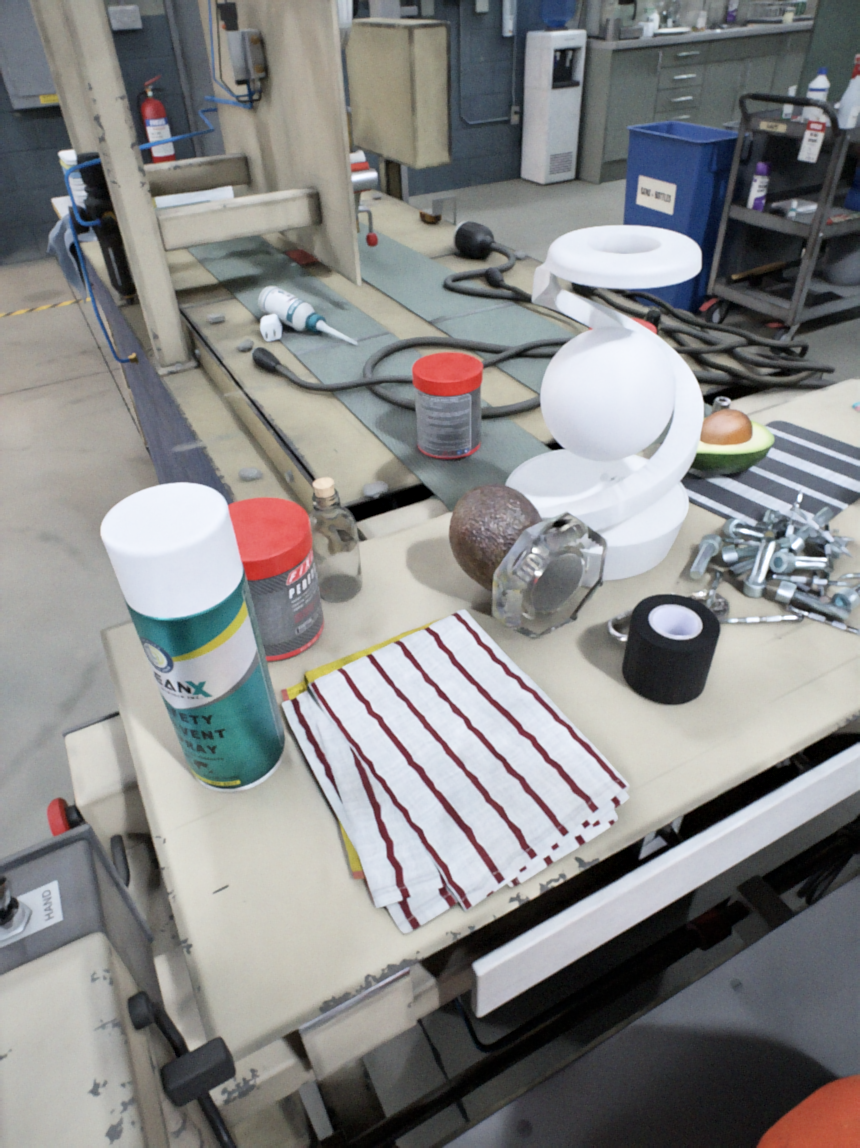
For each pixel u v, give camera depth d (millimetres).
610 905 413
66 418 3050
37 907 288
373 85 1787
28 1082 230
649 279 468
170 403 1162
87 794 554
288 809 446
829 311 3159
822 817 1503
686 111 5838
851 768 481
